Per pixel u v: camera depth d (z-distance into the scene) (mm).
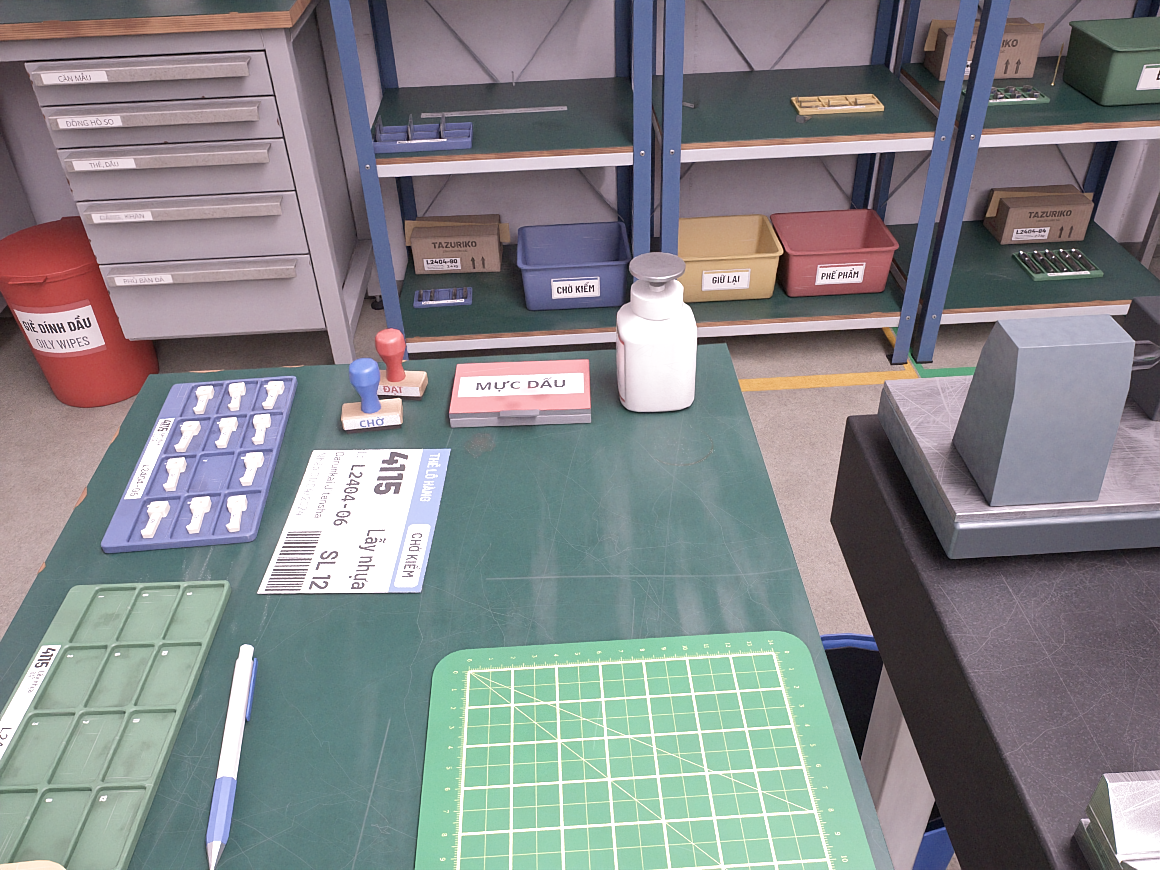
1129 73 1954
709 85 2191
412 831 487
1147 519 533
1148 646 503
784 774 503
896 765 783
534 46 2225
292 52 1727
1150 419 591
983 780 477
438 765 514
